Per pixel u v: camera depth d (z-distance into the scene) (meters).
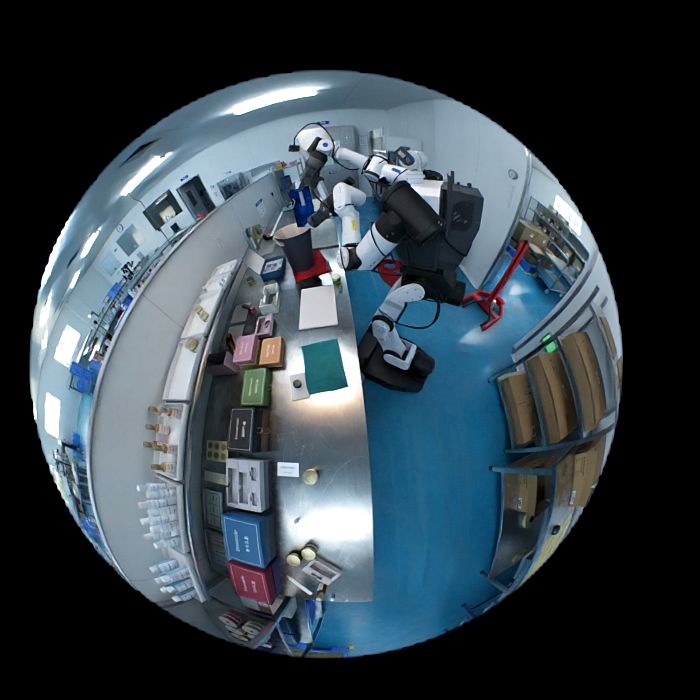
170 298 0.593
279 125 1.651
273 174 1.721
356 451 0.606
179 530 0.319
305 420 0.687
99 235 1.425
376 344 1.429
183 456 0.435
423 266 0.530
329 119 1.592
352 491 0.544
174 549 0.262
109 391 0.311
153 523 0.266
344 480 0.566
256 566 0.346
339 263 0.564
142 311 0.455
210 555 0.438
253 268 1.040
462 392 1.300
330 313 0.883
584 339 0.340
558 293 1.463
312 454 0.625
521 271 1.788
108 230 1.838
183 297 0.672
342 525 0.491
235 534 0.408
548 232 1.485
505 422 1.090
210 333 0.647
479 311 1.602
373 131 1.848
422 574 0.684
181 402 0.530
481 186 0.914
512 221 0.801
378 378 1.322
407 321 1.692
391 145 1.448
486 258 1.409
